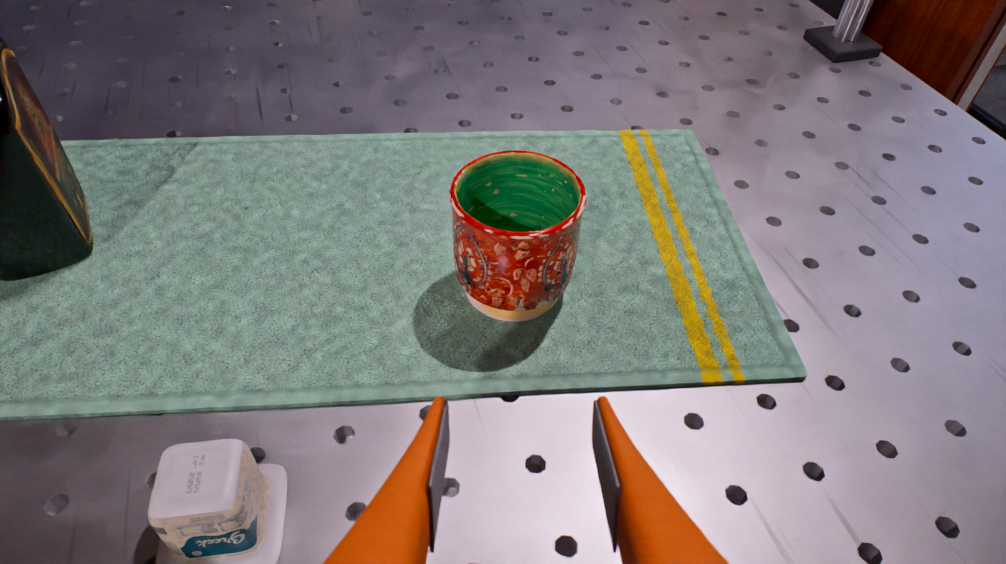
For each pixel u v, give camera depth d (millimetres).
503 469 385
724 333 455
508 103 655
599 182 566
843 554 357
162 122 615
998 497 382
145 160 568
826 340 459
